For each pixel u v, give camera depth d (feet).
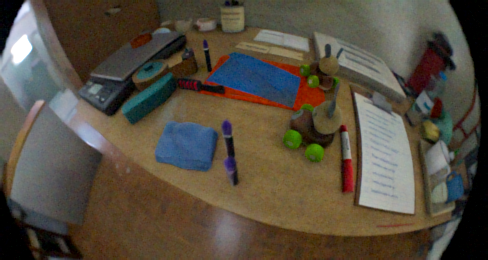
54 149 1.557
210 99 1.034
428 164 0.477
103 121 0.959
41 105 1.177
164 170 0.730
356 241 1.833
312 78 0.998
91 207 2.297
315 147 0.680
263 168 0.733
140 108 0.890
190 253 2.059
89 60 1.304
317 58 1.274
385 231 0.393
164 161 0.738
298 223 0.551
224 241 2.250
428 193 0.353
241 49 1.482
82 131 3.884
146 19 2.010
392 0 0.701
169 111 0.981
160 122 0.928
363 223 0.475
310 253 1.932
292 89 1.051
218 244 2.210
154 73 0.999
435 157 0.402
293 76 1.113
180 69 1.093
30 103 2.982
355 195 0.577
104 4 1.090
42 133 1.209
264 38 1.667
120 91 0.993
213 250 2.129
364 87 1.128
